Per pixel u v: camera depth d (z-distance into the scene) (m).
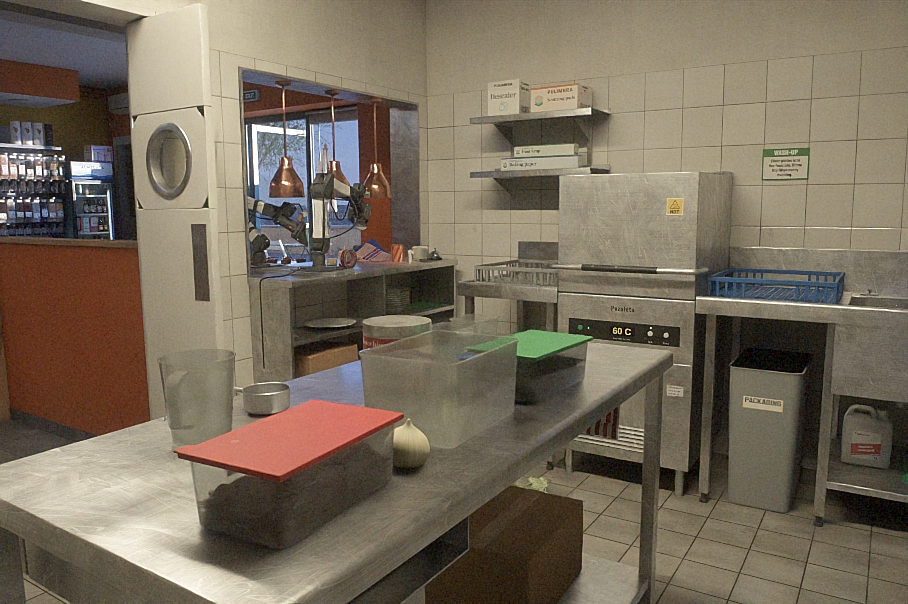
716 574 2.419
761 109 3.301
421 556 1.188
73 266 3.665
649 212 2.952
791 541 2.647
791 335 3.349
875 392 2.574
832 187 3.177
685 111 3.494
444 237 4.383
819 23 3.122
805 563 2.480
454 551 1.204
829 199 3.189
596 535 2.724
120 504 0.945
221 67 3.009
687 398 2.962
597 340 3.155
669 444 3.029
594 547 2.628
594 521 2.846
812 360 3.311
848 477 2.761
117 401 3.586
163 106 2.674
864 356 2.581
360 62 3.779
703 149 3.469
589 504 3.010
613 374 1.660
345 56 3.674
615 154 3.719
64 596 1.059
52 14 5.380
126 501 0.955
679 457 3.011
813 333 3.295
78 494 0.978
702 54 3.416
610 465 3.461
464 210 4.278
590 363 1.778
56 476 1.044
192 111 2.583
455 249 4.348
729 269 3.267
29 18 5.325
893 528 2.733
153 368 2.918
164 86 2.657
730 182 3.360
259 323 3.209
